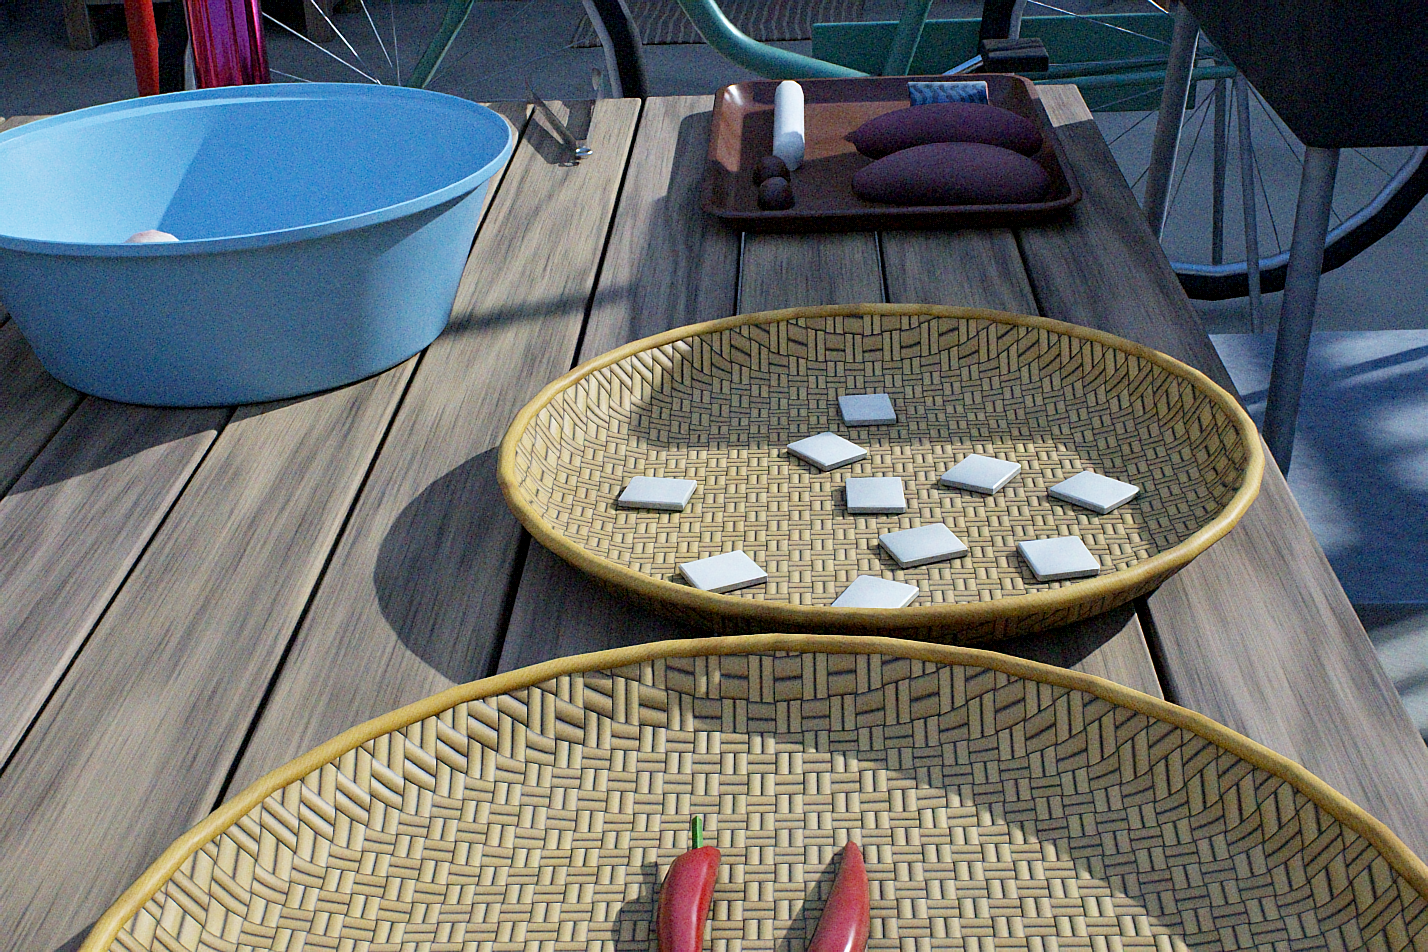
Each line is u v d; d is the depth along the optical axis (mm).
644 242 1454
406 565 1000
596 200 1554
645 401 1142
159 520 1066
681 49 4001
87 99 3817
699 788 799
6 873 776
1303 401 1699
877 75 2439
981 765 797
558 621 942
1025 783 785
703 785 800
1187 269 2484
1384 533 1472
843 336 1191
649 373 1151
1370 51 1219
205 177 1415
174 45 2401
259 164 1422
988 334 1174
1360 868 694
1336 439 1626
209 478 1106
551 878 752
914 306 1188
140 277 1122
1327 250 2465
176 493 1096
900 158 1491
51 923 746
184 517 1062
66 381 1223
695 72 3820
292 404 1199
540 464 1052
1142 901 725
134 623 956
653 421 1130
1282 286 2482
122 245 1098
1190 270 2484
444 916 733
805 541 998
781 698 829
